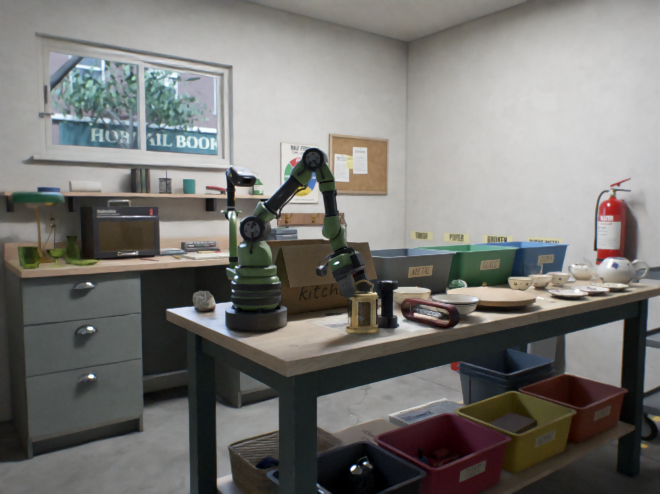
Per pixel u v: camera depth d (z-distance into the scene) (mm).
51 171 3064
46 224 3063
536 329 1874
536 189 3711
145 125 3422
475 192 4124
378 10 3877
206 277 3477
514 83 3809
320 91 4120
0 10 2868
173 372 3351
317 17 4023
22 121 2962
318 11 3900
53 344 2558
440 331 1489
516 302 1750
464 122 4177
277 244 1971
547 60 3601
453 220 4310
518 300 1755
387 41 4484
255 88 3791
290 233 3506
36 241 3043
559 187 3576
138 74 3383
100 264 2717
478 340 1687
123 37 3245
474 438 1967
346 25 4199
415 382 3677
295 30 3952
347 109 4285
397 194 4670
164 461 2529
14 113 2937
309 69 4047
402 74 4609
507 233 3914
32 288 2489
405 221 4744
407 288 1914
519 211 3826
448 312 1638
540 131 3667
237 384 3190
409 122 4648
